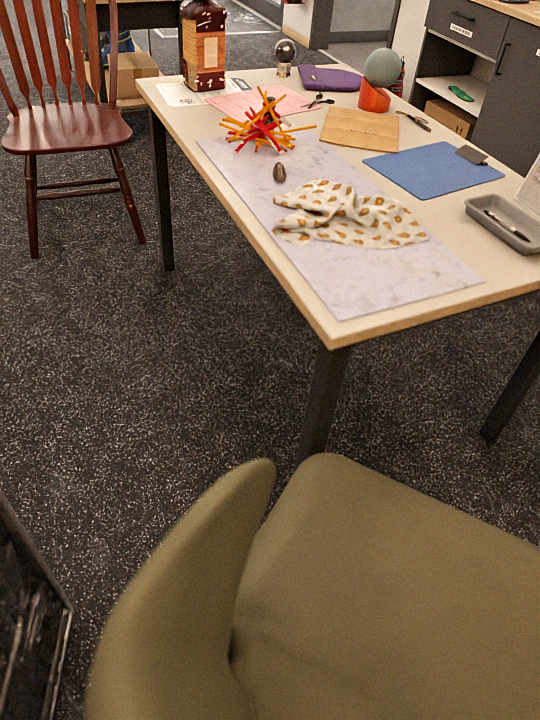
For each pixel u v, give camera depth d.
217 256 2.259
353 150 1.389
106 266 2.156
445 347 1.961
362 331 0.891
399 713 0.726
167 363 1.802
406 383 1.818
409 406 1.746
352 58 4.449
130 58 2.892
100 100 2.694
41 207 2.438
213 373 1.786
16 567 0.914
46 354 1.790
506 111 2.387
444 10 2.547
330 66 1.891
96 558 1.315
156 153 1.792
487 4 2.303
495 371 1.891
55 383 1.704
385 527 0.937
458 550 0.918
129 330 1.902
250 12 5.359
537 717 0.728
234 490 0.618
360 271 1.001
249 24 4.988
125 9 2.487
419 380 1.833
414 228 1.113
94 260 2.179
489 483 1.556
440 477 1.560
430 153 1.409
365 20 4.713
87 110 2.167
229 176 1.229
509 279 1.027
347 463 1.043
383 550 0.901
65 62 2.087
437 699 0.738
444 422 1.709
